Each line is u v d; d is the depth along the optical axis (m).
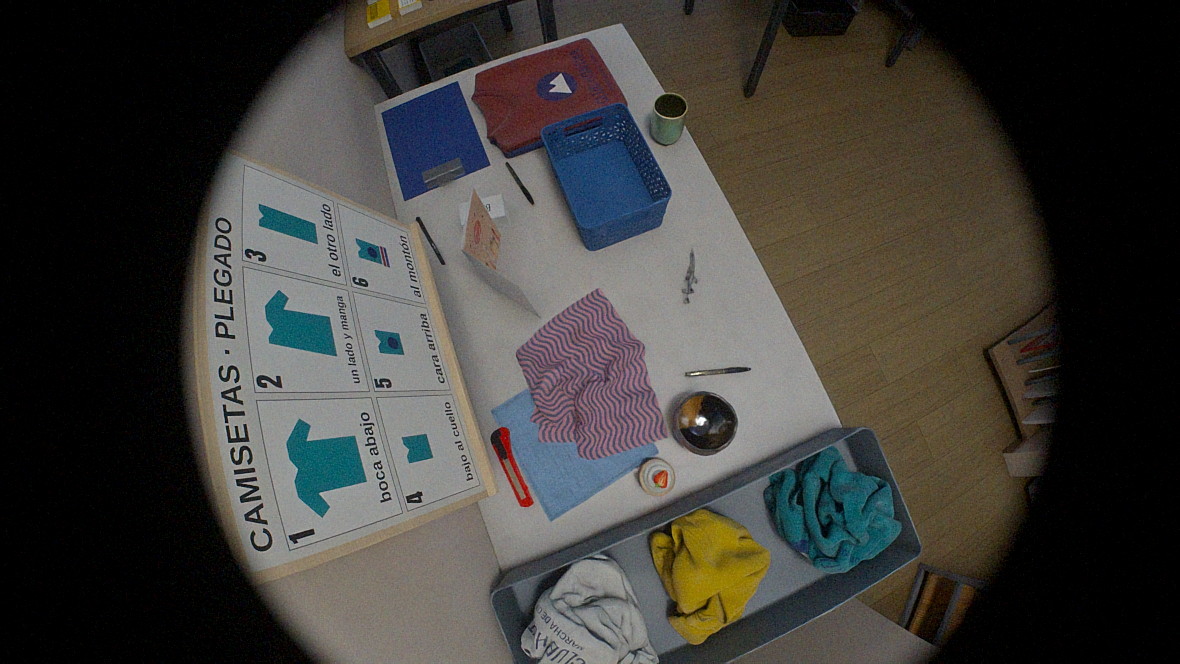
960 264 1.679
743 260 0.855
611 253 0.857
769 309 0.829
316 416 0.338
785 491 0.693
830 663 0.887
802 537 0.660
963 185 1.787
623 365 0.772
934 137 1.856
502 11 1.859
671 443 0.764
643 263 0.852
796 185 1.760
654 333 0.816
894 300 1.632
